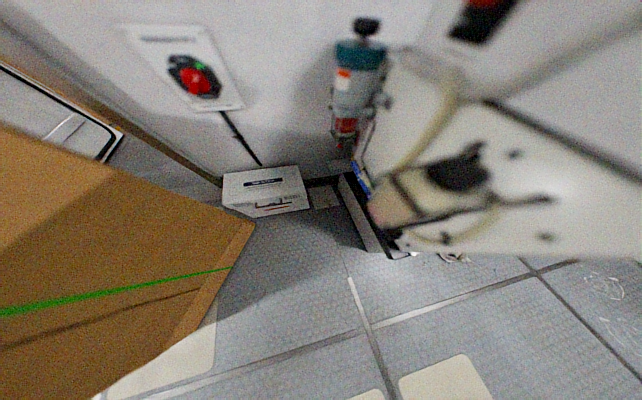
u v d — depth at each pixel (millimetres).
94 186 258
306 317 657
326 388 545
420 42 252
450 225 299
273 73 396
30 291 228
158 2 261
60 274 250
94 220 272
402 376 570
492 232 232
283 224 901
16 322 223
